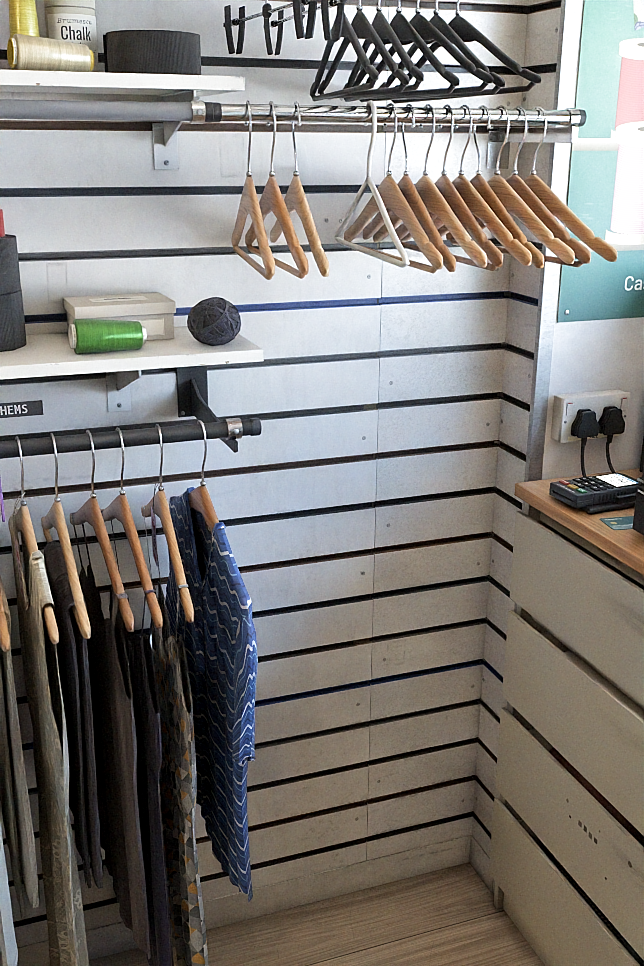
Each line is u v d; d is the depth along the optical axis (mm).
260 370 1791
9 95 1515
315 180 1718
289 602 1962
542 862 1950
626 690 1628
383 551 2003
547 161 1746
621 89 1725
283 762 2077
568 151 1730
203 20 1576
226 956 2073
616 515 1729
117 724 1487
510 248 1437
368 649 2062
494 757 2187
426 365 1903
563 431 1866
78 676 1475
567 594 1764
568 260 1429
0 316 1481
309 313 1789
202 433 1488
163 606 1662
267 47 1540
